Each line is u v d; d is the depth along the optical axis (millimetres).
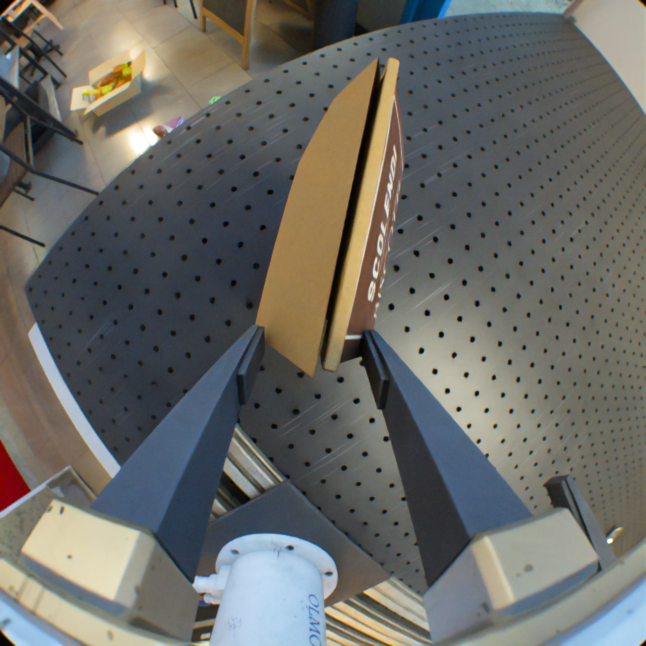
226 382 61
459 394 270
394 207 123
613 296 281
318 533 230
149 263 249
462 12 1145
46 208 1058
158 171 247
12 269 1051
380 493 269
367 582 236
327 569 222
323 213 82
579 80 270
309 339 75
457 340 268
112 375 250
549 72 266
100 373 249
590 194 274
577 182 272
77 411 251
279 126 251
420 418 52
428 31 254
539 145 267
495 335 270
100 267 245
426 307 265
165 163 245
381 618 266
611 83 276
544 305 273
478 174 264
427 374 267
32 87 749
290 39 1102
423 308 265
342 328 70
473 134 262
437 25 254
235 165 250
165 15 1033
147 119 1080
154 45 1048
